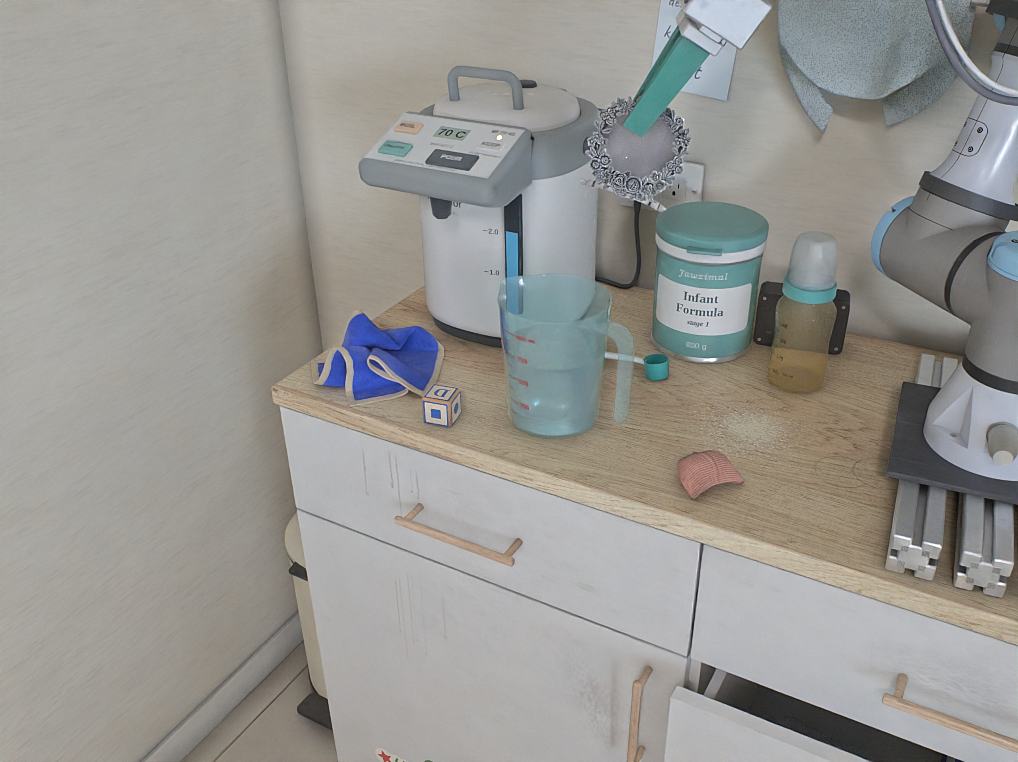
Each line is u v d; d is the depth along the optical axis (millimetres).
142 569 1503
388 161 1043
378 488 1125
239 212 1501
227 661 1747
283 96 1524
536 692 1152
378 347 1162
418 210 1513
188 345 1474
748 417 1061
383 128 1474
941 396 920
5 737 1344
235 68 1421
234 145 1457
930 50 974
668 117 845
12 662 1324
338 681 1369
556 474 974
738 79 1171
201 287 1469
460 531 1087
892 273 964
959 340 1181
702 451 1005
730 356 1167
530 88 1158
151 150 1324
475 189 992
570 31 1251
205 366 1517
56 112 1182
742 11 762
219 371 1548
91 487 1374
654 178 866
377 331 1148
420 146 1051
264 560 1772
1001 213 889
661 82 818
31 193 1179
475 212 1115
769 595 906
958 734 870
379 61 1422
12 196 1158
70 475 1336
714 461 941
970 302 865
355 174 1544
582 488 958
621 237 1353
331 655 1347
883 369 1148
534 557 1045
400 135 1073
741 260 1098
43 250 1213
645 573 974
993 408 865
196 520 1585
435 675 1242
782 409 1074
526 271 1138
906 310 1197
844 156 1150
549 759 1201
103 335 1328
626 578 990
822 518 907
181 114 1354
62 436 1308
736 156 1216
